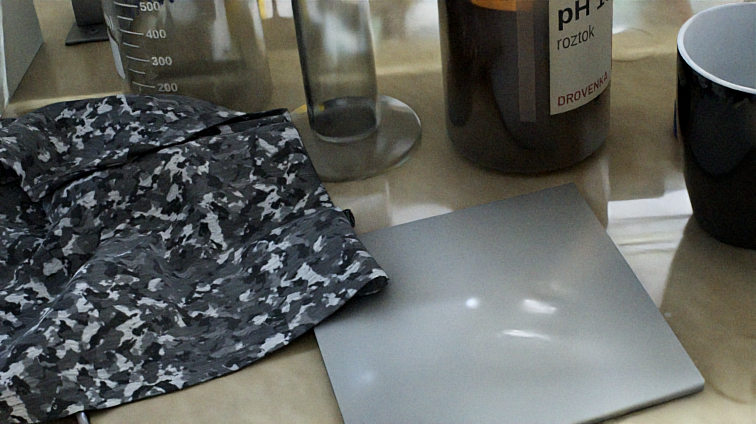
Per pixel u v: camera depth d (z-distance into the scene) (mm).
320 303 537
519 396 484
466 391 490
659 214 579
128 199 586
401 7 774
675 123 626
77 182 586
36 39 776
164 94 645
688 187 552
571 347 504
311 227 573
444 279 547
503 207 586
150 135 616
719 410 474
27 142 622
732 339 506
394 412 484
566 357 500
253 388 510
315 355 524
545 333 512
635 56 700
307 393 505
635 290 528
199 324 542
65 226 575
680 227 570
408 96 686
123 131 620
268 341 529
